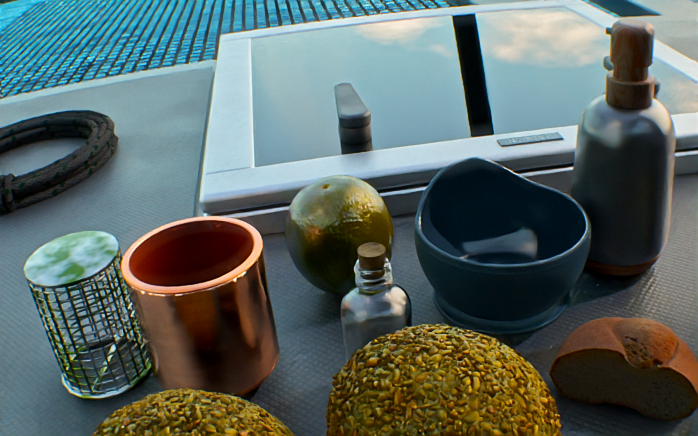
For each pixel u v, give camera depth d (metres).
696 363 0.381
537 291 0.436
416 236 0.475
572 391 0.403
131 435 0.288
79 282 0.400
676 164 0.636
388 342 0.334
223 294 0.384
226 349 0.399
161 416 0.294
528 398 0.308
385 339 0.339
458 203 0.529
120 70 2.214
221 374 0.405
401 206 0.617
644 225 0.475
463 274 0.439
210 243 0.451
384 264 0.382
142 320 0.398
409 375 0.309
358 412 0.311
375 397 0.311
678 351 0.381
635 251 0.483
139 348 0.450
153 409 0.300
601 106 0.467
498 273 0.429
